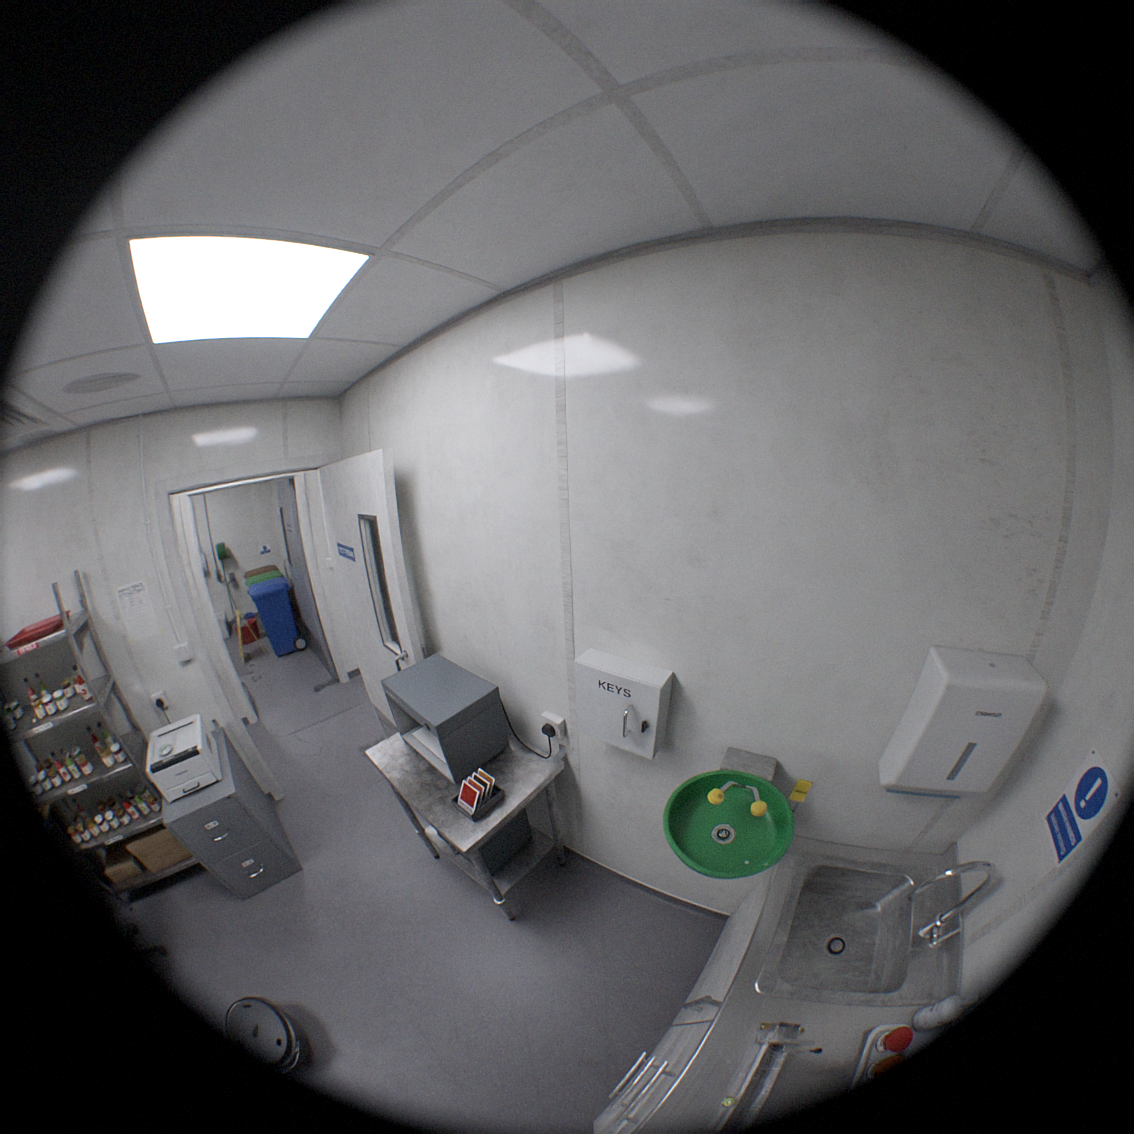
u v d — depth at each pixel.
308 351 0.945
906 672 0.512
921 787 0.398
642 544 0.821
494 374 0.959
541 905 1.115
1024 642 0.323
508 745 1.220
